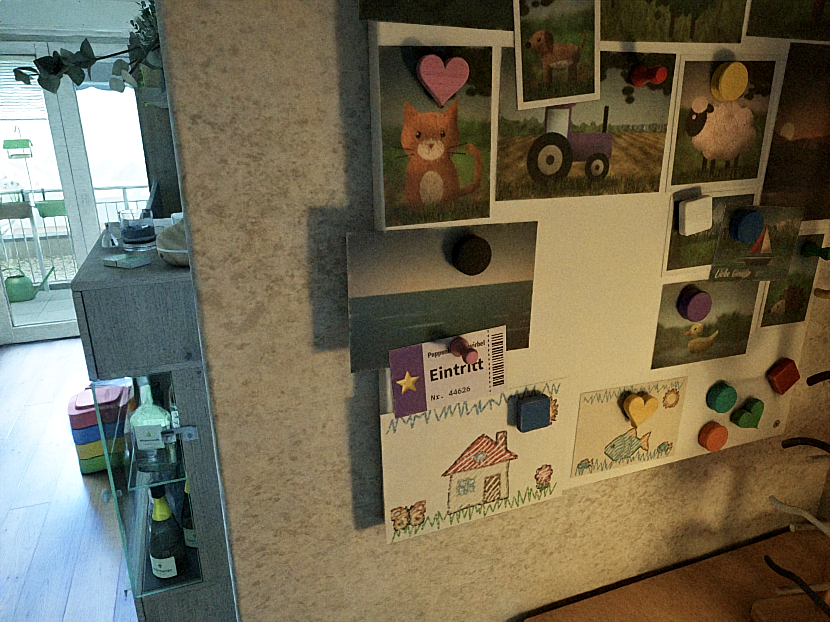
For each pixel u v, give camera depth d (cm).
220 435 38.2
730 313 48.3
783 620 50.1
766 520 62.4
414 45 33.2
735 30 40.3
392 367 38.7
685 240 44.3
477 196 37.3
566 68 36.7
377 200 36.0
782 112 43.9
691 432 51.1
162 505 152.9
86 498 287.2
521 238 39.3
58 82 102.5
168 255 132.9
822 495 64.5
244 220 34.7
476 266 37.6
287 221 35.6
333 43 33.6
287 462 40.5
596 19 36.5
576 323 43.1
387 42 32.6
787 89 43.4
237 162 33.7
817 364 57.6
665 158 41.5
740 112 42.6
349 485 42.8
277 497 41.0
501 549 50.1
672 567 59.1
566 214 40.0
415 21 32.8
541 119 37.2
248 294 36.1
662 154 41.3
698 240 44.8
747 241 45.2
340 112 34.8
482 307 39.8
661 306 45.5
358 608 46.5
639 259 43.4
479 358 40.9
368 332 37.4
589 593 55.8
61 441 337.7
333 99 34.5
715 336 48.5
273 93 33.2
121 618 218.6
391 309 37.5
